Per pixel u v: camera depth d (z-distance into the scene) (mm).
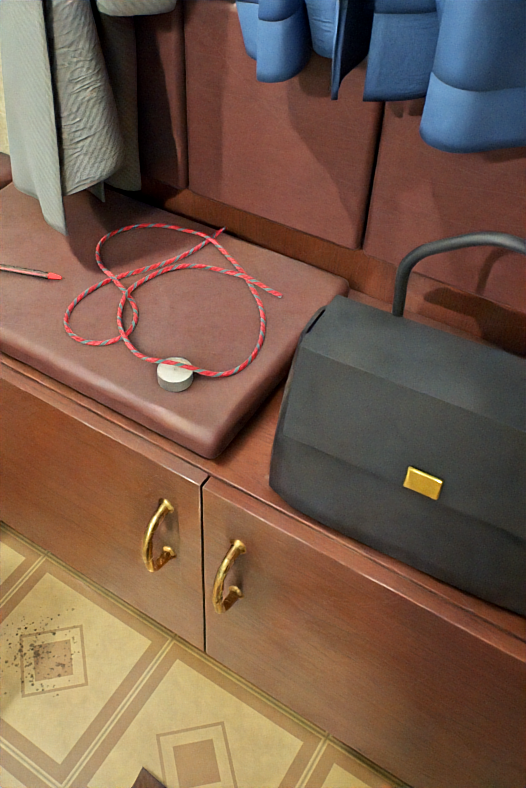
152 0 829
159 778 1040
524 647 686
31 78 851
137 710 1103
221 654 1052
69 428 913
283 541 788
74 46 822
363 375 641
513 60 630
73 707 1109
